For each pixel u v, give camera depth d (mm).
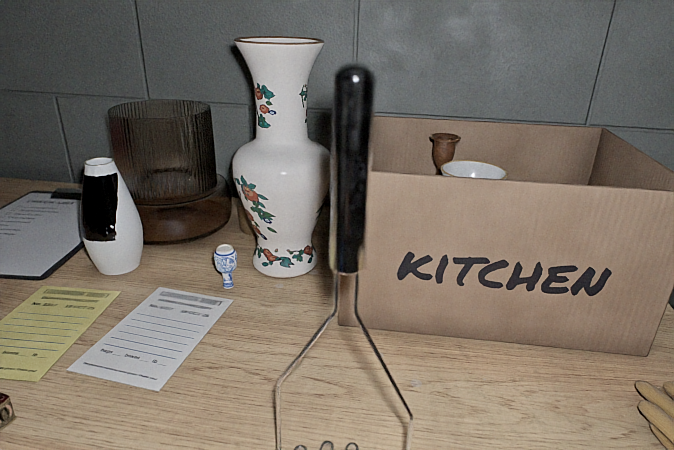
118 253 660
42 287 647
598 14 753
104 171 629
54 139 1012
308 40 626
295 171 598
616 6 744
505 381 508
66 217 845
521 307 543
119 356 527
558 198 484
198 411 461
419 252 531
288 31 842
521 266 521
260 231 660
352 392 488
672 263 497
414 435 441
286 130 607
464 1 776
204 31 866
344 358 534
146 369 509
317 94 879
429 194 501
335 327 585
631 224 486
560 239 503
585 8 752
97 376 498
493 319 554
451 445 432
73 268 696
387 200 510
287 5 824
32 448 419
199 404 469
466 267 530
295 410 465
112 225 643
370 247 536
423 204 507
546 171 748
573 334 548
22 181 1014
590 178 740
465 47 805
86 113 974
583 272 515
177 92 923
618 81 787
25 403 464
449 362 533
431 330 572
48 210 870
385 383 501
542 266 518
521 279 527
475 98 836
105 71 929
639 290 515
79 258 723
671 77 772
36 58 942
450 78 829
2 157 1053
